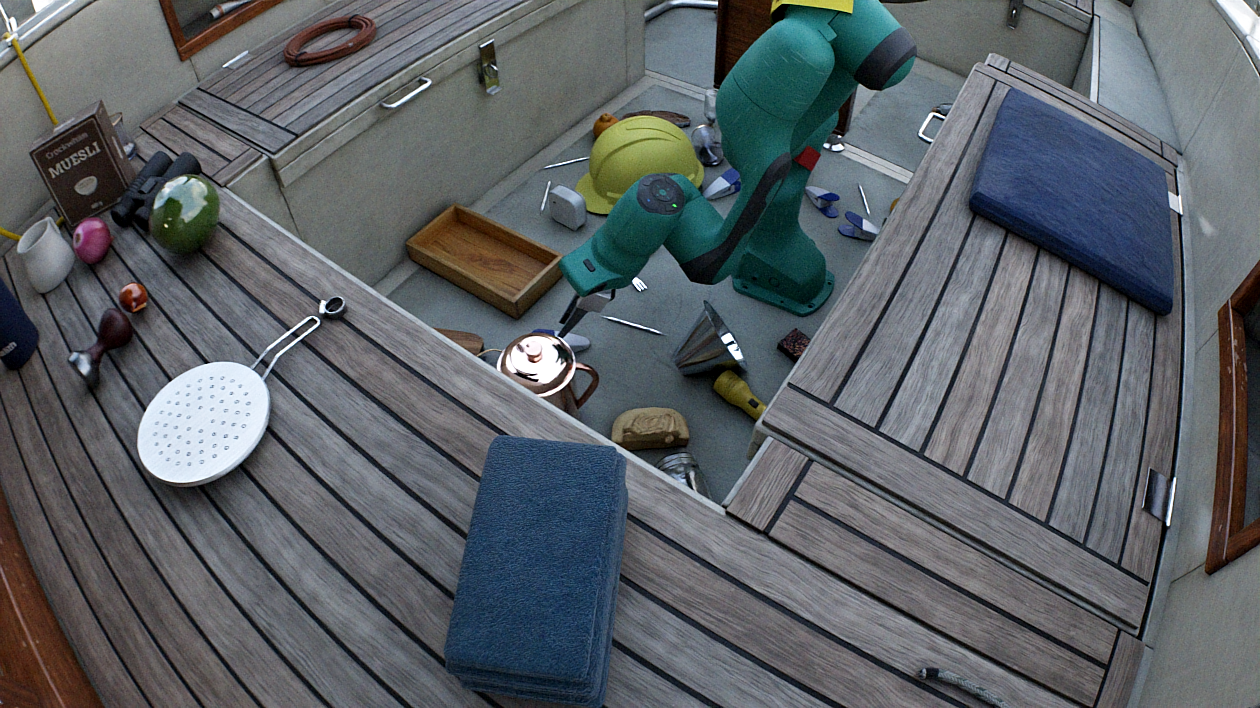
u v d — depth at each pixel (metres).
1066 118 0.970
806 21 0.777
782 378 1.215
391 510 0.616
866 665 0.512
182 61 1.180
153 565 0.566
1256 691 0.281
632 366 1.240
